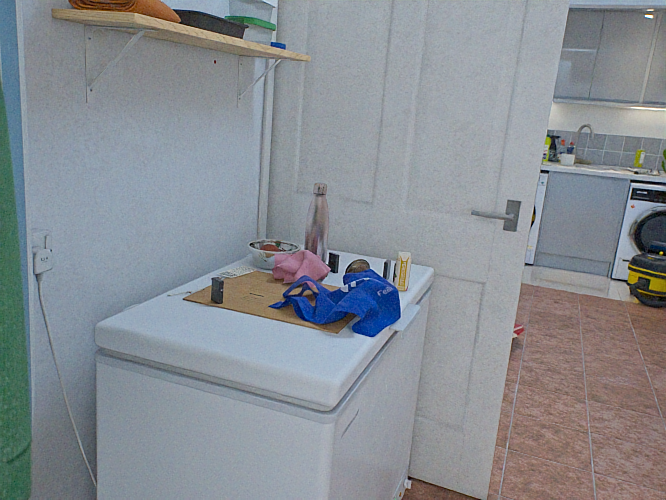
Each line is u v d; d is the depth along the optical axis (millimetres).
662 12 5000
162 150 1603
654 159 5533
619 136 5594
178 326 1282
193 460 1243
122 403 1281
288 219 2208
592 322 4089
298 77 2083
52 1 1203
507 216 1842
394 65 1946
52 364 1357
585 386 3115
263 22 1663
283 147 2158
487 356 2017
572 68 5292
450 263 2003
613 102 5256
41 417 1354
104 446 1325
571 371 3276
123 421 1291
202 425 1217
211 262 1935
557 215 5323
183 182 1717
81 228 1371
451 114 1910
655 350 3687
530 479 2285
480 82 1858
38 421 1348
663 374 3347
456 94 1892
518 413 2771
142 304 1392
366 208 2080
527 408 2825
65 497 1473
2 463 474
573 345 3649
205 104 1759
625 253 5137
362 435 1352
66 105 1275
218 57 1785
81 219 1367
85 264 1402
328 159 2103
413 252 2046
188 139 1706
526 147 1839
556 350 3549
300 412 1124
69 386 1420
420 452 2186
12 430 480
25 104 1074
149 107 1526
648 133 5514
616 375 3278
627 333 3937
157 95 1548
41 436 1364
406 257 1624
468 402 2077
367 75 1991
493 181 1906
